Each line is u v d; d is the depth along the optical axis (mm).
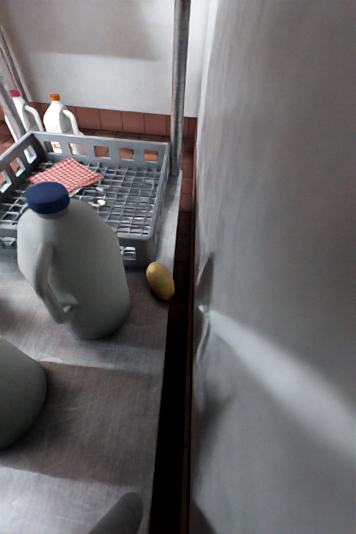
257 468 130
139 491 330
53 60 1329
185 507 400
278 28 154
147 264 571
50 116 1158
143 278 564
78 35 1242
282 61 143
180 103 692
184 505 417
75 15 1185
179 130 751
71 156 857
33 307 498
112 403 396
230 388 198
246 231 189
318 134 97
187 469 418
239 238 209
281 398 109
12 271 553
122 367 433
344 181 79
